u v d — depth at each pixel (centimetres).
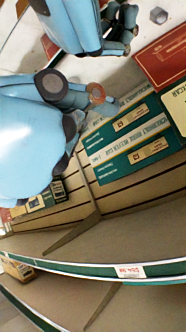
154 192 48.4
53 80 7.8
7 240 95.1
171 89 23.0
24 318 183.5
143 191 50.8
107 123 46.0
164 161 45.9
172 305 29.6
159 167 47.0
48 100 7.9
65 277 75.0
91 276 21.7
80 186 68.4
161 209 40.1
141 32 21.0
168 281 24.3
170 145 35.2
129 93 40.8
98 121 47.9
